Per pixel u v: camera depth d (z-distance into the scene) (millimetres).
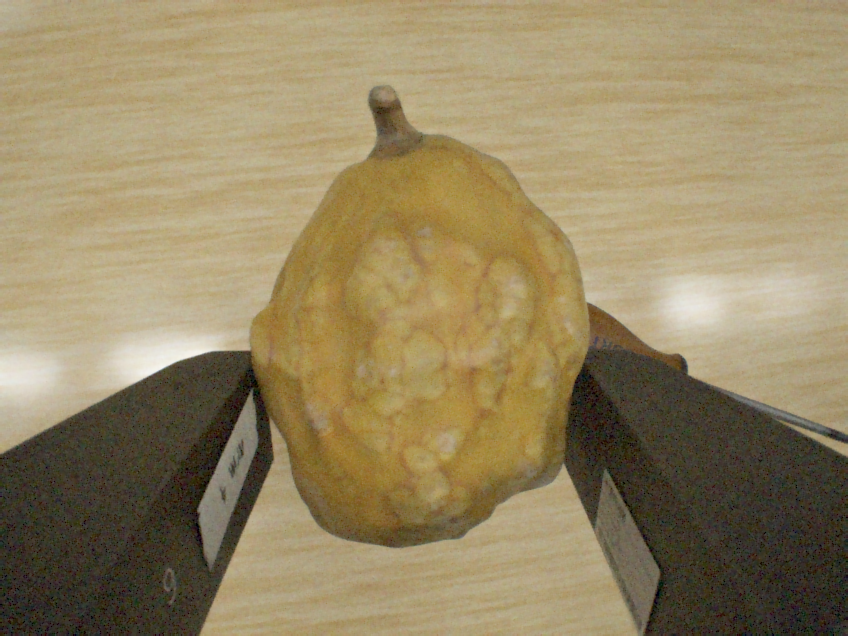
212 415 79
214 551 76
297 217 229
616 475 81
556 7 245
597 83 245
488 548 232
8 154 218
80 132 221
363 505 82
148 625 56
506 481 84
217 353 103
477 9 241
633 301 243
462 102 238
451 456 77
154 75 225
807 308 253
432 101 237
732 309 248
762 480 63
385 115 87
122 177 222
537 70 243
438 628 229
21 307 216
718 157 250
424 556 230
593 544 237
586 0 247
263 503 224
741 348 248
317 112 232
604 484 85
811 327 252
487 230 82
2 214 216
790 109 256
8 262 216
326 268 82
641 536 70
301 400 82
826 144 257
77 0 223
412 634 228
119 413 80
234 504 85
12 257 216
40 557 50
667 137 248
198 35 228
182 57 227
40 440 72
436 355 73
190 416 79
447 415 76
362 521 85
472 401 76
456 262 77
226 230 226
